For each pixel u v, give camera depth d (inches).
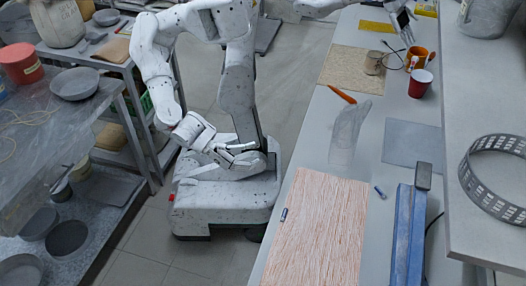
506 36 43.74
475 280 40.03
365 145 54.08
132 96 71.46
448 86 37.12
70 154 59.44
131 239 81.92
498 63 39.88
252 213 71.39
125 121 71.89
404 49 71.30
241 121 64.98
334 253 42.21
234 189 72.91
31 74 65.29
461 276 40.35
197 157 78.96
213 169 72.14
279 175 75.42
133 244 81.07
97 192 81.20
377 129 56.40
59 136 56.89
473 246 24.96
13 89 65.12
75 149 60.30
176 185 76.03
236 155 71.24
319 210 46.24
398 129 55.94
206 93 117.54
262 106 112.97
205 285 74.65
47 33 68.35
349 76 65.61
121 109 69.64
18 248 72.06
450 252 24.90
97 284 74.95
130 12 155.62
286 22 148.96
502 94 36.20
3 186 50.28
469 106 34.98
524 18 44.85
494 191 28.11
